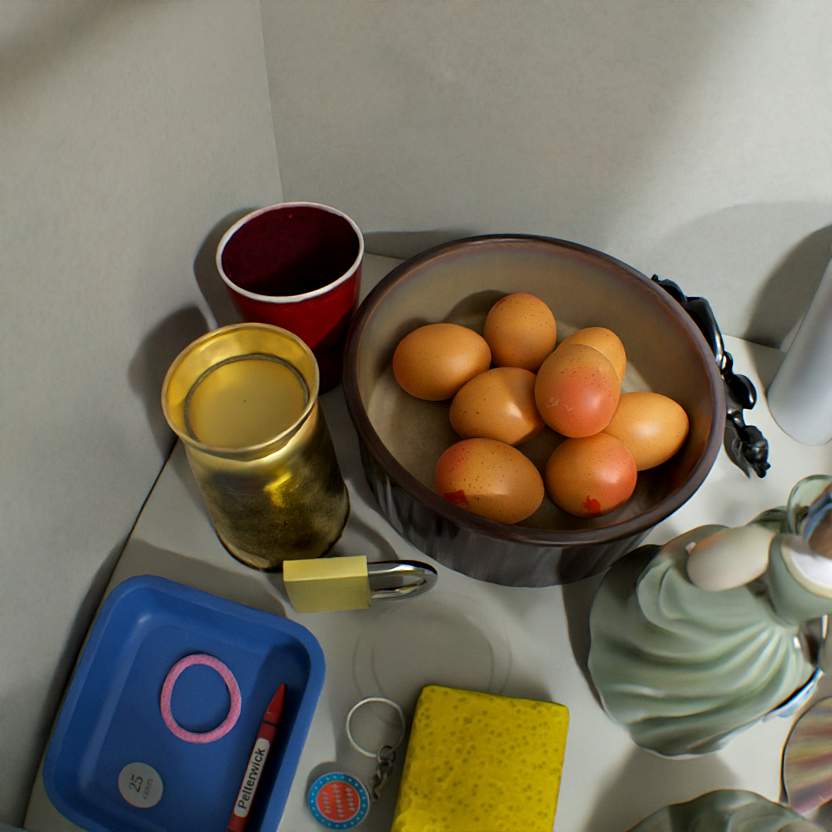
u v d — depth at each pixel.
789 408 0.374
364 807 0.256
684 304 0.387
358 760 0.274
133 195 0.270
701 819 0.203
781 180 0.327
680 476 0.319
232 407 0.262
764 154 0.318
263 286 0.373
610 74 0.311
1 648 0.230
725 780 0.265
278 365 0.278
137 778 0.255
